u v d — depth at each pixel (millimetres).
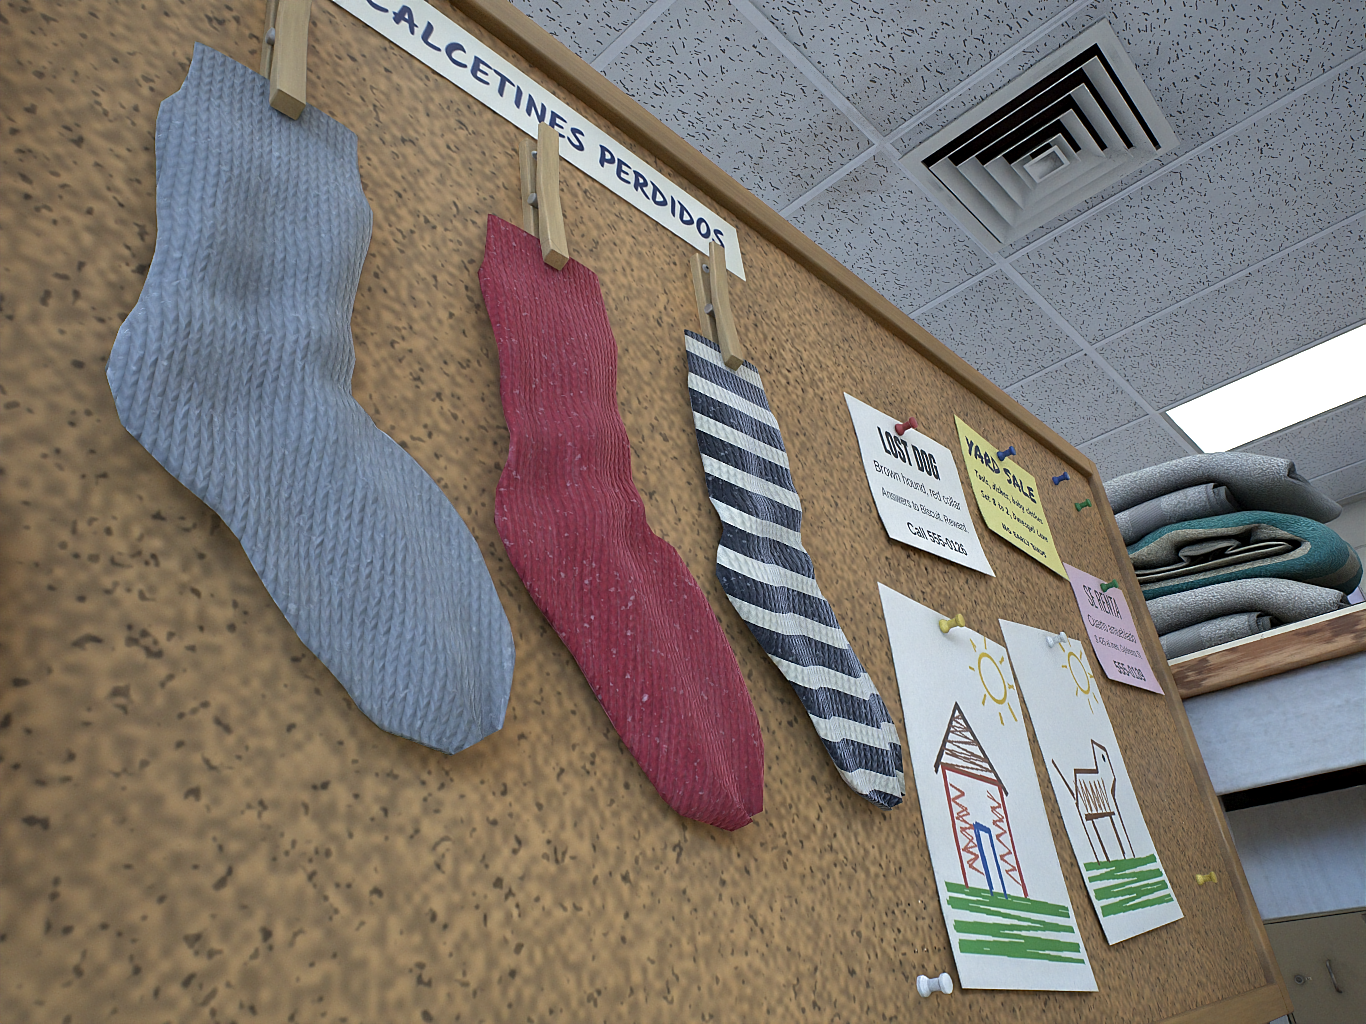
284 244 291
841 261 2490
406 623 264
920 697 508
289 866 232
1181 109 2176
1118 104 2105
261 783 235
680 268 499
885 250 2474
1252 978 736
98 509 232
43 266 245
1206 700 993
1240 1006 669
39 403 231
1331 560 975
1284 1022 942
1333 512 1121
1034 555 731
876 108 2067
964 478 695
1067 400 3266
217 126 290
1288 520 1002
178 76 302
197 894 215
